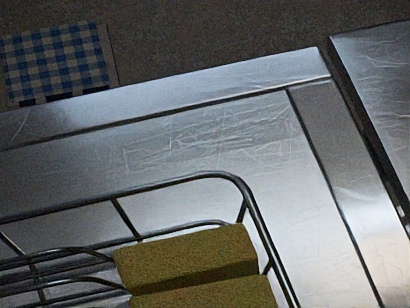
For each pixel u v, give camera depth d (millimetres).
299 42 1772
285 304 672
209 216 705
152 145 734
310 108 732
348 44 754
